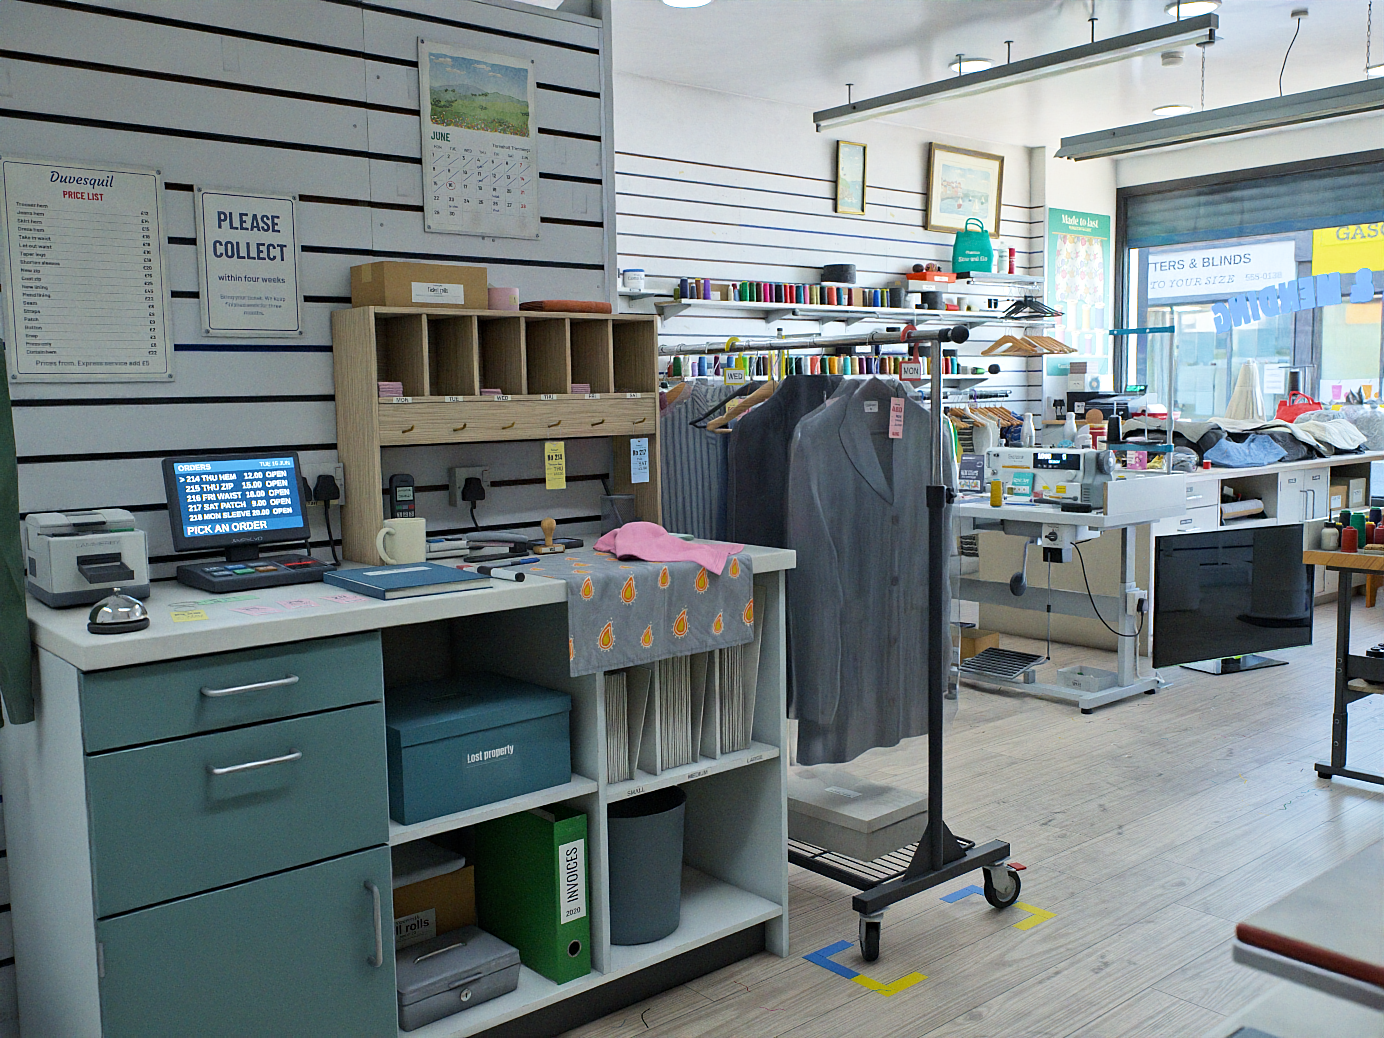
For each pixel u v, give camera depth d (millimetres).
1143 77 6574
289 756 1927
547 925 2396
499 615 2617
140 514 2359
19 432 2218
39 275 2217
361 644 2033
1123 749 4269
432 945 2379
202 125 2385
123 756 1805
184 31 2353
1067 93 6904
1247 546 5443
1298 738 4363
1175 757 4167
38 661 1945
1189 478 5626
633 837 2512
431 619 2094
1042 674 5399
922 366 7598
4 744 2185
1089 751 4252
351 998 2062
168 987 1868
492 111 2779
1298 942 636
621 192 6324
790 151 7059
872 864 3277
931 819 2805
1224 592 5405
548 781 2355
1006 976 2642
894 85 6648
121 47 2284
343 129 2566
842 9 5303
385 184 2633
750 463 2830
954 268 7928
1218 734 4430
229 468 2331
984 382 8333
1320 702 4845
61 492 2268
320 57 2525
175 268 2371
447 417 2568
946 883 3143
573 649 2278
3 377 1906
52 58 2226
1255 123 5677
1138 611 4815
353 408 2524
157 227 2340
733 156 6789
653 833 2525
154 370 2353
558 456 2726
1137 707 4820
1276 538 5518
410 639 2724
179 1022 1882
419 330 2529
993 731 4520
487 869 2548
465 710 2266
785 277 7097
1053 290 8555
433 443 2761
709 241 6738
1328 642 5953
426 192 2689
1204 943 2780
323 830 2011
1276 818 3568
